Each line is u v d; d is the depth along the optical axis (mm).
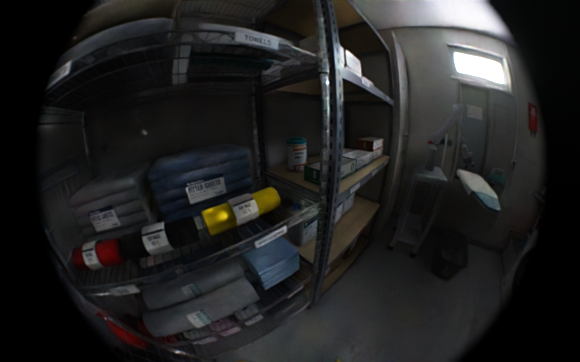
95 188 137
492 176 495
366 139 908
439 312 335
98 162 244
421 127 1217
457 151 863
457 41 442
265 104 725
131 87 220
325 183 442
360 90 679
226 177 404
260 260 509
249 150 747
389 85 858
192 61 253
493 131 457
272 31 629
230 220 304
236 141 689
